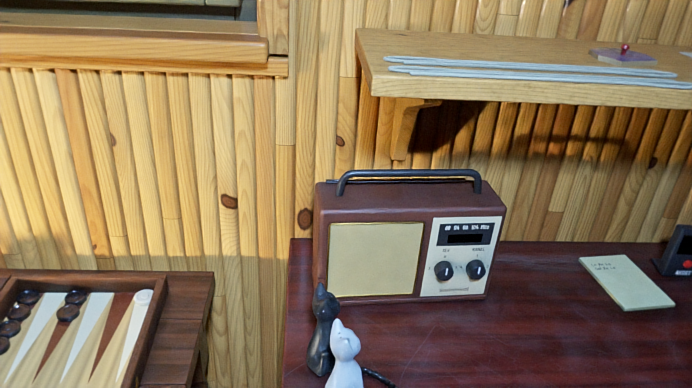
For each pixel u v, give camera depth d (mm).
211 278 885
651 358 697
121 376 687
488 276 763
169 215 872
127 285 824
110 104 771
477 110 813
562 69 589
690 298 815
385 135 823
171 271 894
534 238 941
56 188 836
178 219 878
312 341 633
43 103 764
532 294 803
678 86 560
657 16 753
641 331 743
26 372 681
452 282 757
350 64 763
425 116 811
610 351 705
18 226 865
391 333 713
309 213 887
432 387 636
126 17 783
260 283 957
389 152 838
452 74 542
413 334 714
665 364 689
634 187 900
